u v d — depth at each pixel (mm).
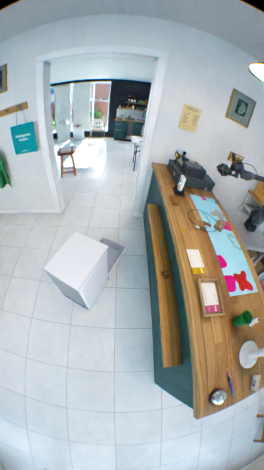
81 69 1981
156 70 741
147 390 973
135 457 421
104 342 1240
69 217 2181
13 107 845
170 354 652
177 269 888
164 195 1164
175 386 618
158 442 564
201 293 658
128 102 4053
